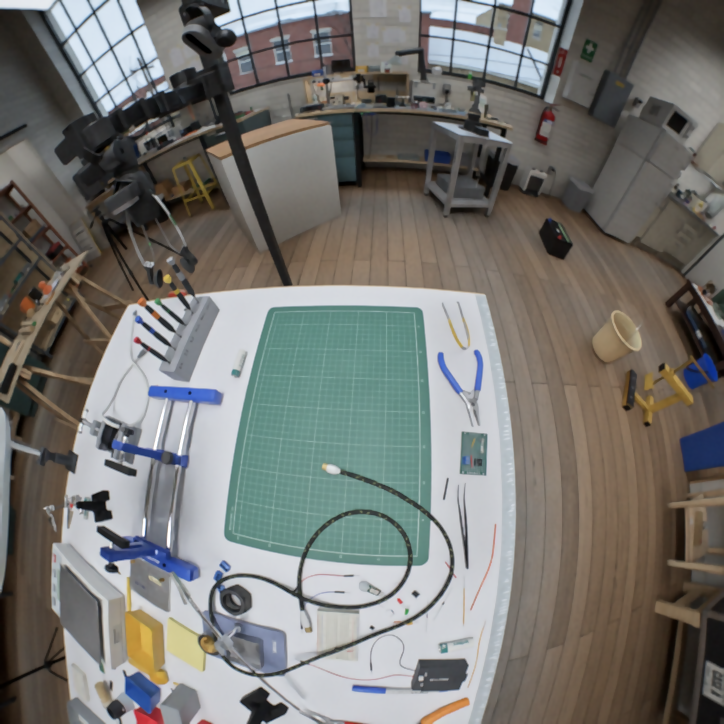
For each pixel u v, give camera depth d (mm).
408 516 279
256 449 326
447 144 1911
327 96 1261
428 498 287
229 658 178
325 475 308
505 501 276
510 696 422
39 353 1415
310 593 243
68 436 1122
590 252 1595
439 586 238
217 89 335
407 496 290
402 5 600
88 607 152
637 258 1627
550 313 1293
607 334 1011
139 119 214
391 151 2097
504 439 312
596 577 635
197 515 289
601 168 1456
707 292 808
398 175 2160
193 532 277
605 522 753
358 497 293
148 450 262
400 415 335
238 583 248
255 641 195
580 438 961
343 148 1665
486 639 191
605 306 1311
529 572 736
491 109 1405
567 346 1187
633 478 809
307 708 152
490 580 232
